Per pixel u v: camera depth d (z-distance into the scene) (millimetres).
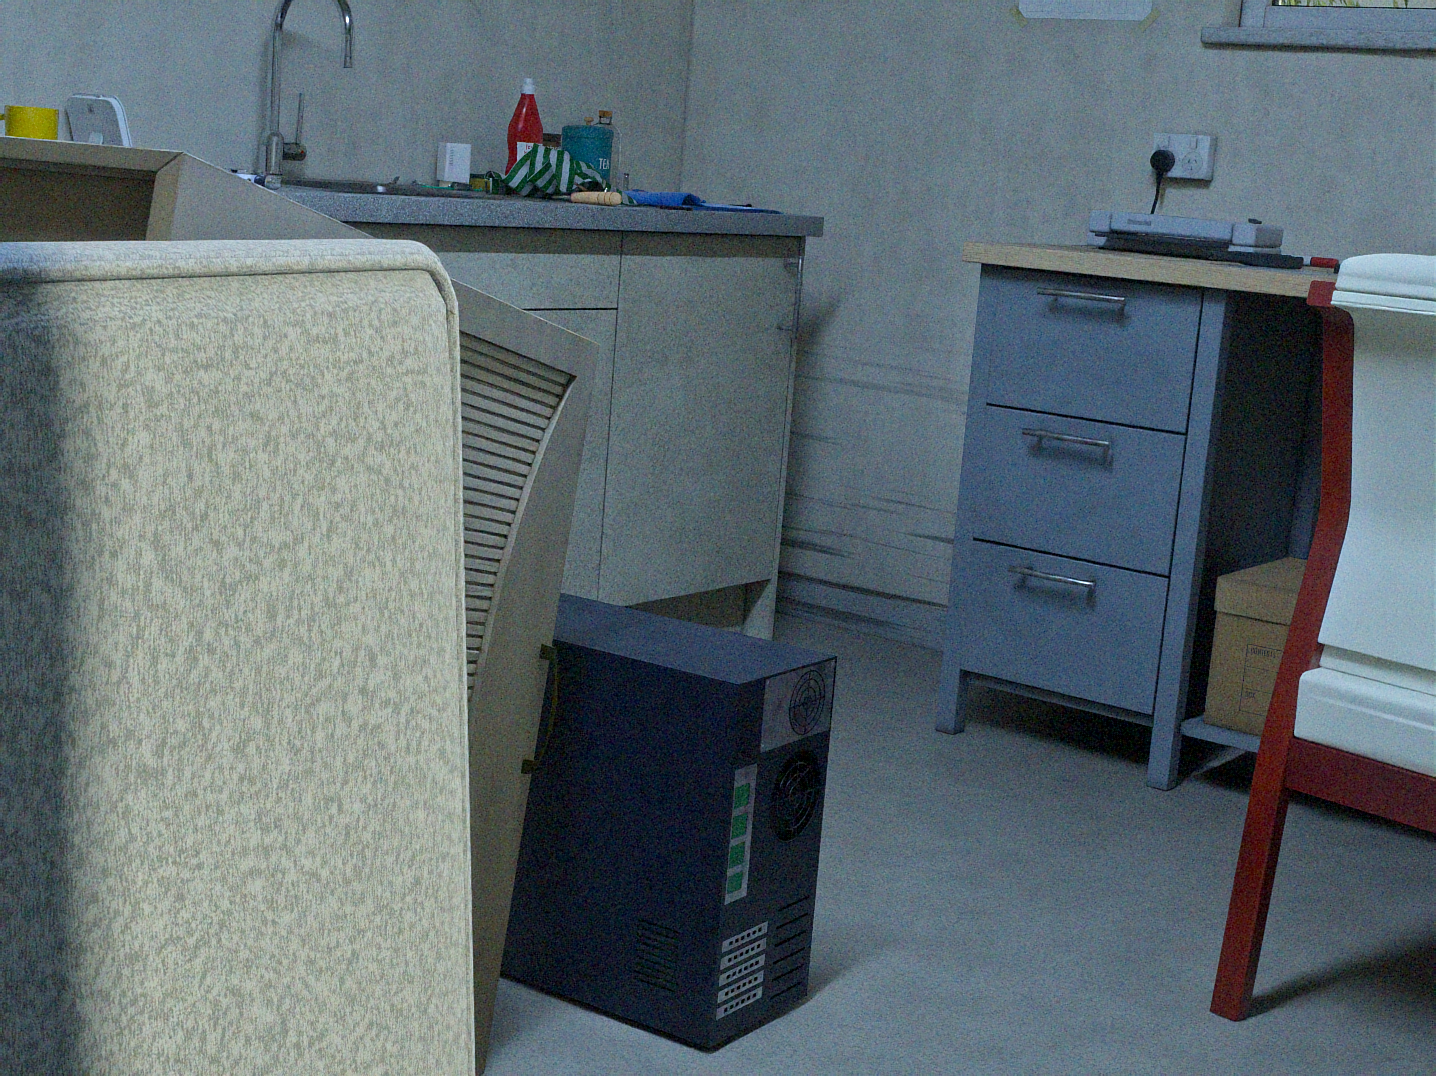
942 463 4475
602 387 3844
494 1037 2396
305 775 633
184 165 1554
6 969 523
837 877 3027
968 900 2974
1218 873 3179
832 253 4596
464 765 736
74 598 531
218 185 1598
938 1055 2442
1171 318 3501
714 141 4765
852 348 4588
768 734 2384
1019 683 3775
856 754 3670
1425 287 2361
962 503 3784
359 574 648
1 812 516
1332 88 3879
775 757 2405
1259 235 3684
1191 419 3496
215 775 597
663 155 4772
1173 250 3766
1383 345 2468
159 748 572
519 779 2283
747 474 4250
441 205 3387
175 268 572
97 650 543
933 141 4412
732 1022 2424
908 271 4481
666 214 3842
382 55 4052
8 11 3402
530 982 2535
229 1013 600
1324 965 2830
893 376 4530
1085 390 3612
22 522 512
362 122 4041
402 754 679
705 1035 2391
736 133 4725
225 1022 598
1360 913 3050
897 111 4460
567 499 2301
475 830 2195
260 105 3840
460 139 4256
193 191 1569
